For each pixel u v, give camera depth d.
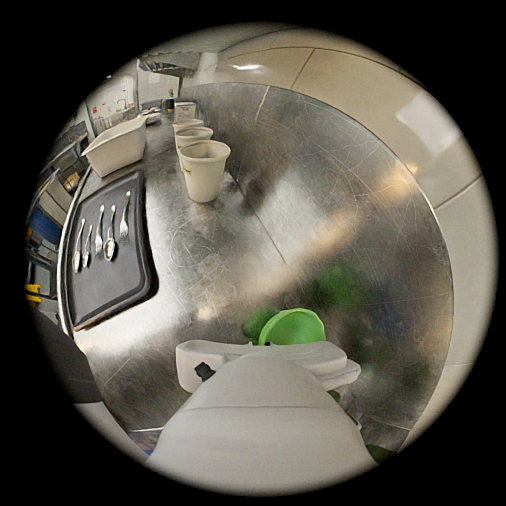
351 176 0.113
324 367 0.080
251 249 0.295
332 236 0.178
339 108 0.072
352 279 0.171
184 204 0.274
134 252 0.190
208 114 0.292
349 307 0.190
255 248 0.299
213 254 0.260
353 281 0.170
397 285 0.105
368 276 0.144
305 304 0.293
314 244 0.216
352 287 0.175
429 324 0.057
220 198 0.317
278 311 0.265
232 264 0.267
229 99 0.175
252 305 0.252
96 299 0.116
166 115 0.483
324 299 0.242
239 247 0.286
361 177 0.103
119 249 0.175
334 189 0.142
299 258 0.265
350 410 0.193
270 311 0.259
